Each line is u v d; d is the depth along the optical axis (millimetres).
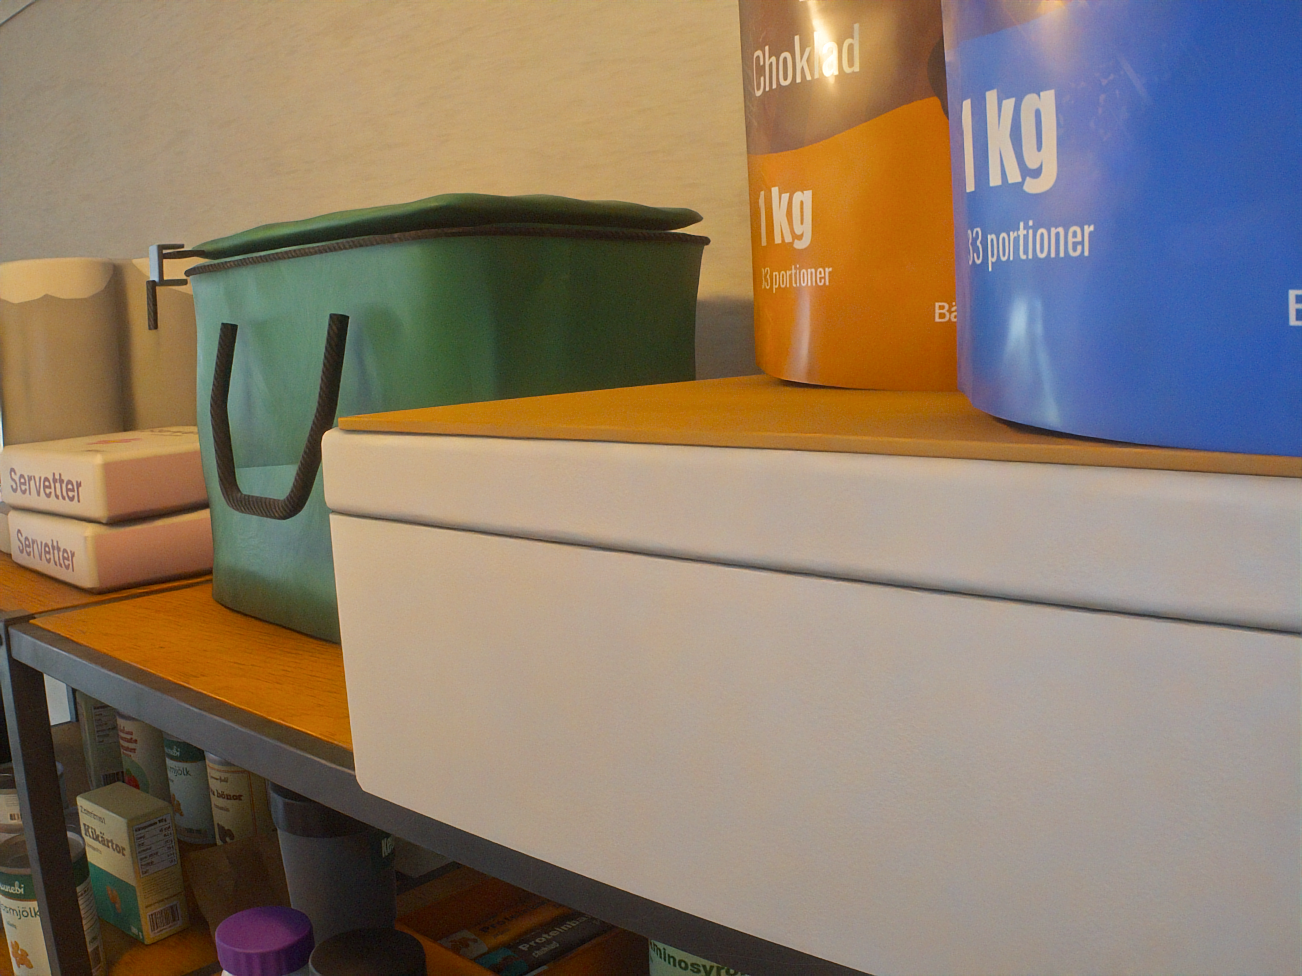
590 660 318
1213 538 207
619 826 320
